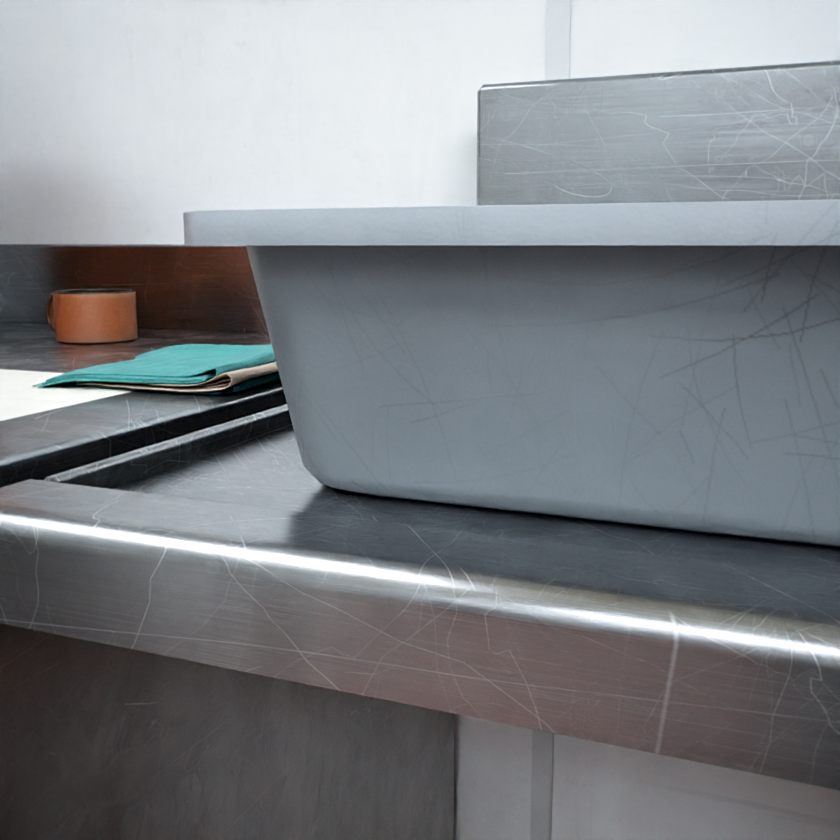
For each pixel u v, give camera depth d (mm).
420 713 987
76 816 517
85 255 1159
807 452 341
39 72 1189
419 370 390
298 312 404
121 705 544
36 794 487
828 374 330
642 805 1033
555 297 358
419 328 384
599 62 927
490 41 965
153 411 582
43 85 1190
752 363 338
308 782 763
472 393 384
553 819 1077
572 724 286
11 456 463
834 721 256
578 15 928
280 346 417
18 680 471
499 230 337
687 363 347
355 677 313
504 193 907
